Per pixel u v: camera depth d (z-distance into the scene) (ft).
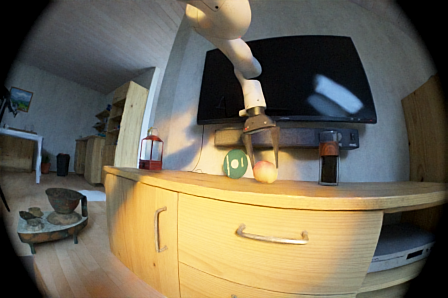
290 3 2.307
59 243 1.305
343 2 1.700
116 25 3.887
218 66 2.551
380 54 1.435
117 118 6.589
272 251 0.783
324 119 1.732
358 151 1.656
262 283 0.762
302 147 1.867
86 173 6.147
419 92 0.784
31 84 3.826
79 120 8.391
